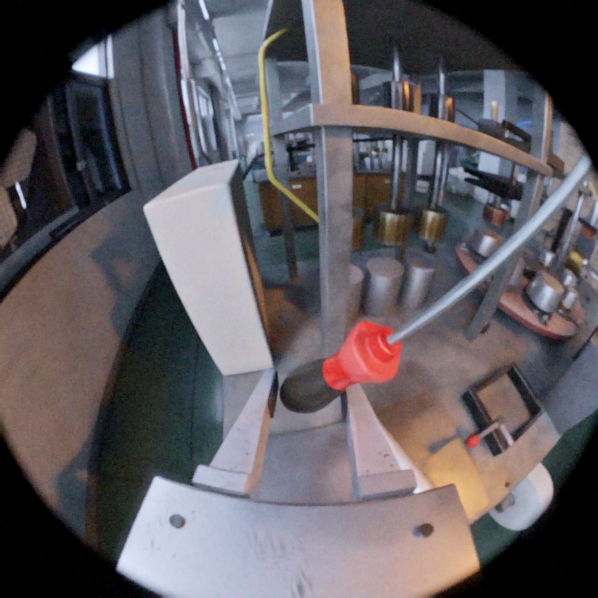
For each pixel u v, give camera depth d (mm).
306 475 349
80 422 862
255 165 5507
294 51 331
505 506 381
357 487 74
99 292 1393
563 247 592
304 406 133
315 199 2721
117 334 1561
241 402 491
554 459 547
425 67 337
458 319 619
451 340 563
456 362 507
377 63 386
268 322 686
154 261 2496
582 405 195
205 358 1562
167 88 1921
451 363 507
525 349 479
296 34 240
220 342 465
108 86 1108
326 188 216
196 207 285
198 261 339
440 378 482
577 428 582
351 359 95
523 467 242
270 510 57
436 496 52
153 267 2453
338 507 57
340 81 143
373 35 223
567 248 603
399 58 246
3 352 424
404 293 662
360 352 93
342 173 207
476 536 457
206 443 1082
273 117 484
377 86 6831
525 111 3450
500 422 280
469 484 265
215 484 74
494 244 647
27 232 495
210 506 56
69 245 1048
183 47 769
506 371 417
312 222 2941
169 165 2702
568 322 413
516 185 482
